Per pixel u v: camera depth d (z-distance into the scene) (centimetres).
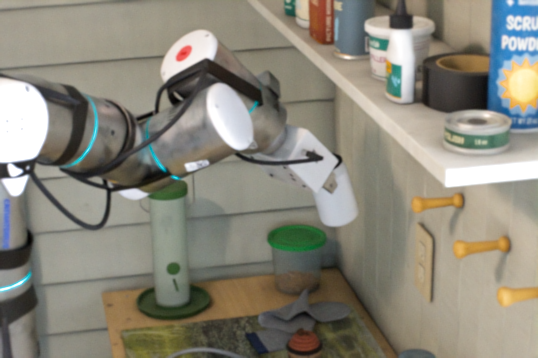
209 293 232.5
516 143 123.0
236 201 236.6
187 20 222.2
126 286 238.3
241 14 224.1
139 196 166.4
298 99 231.9
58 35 217.5
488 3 151.4
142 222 234.6
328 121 235.5
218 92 158.0
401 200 197.0
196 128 156.8
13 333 134.0
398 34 135.9
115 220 232.1
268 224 240.5
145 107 225.7
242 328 217.1
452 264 174.8
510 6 122.0
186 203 234.5
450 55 140.6
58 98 140.5
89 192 229.6
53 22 216.7
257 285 235.6
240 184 235.9
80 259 233.7
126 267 236.2
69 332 239.2
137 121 165.9
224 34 224.4
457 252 150.4
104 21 218.8
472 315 168.2
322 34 167.0
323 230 243.5
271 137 170.8
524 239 147.2
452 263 174.8
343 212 185.8
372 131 210.1
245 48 225.9
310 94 232.2
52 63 218.6
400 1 135.3
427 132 127.2
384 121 134.2
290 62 229.7
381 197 208.4
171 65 163.9
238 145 157.8
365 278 223.9
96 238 233.3
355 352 207.2
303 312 223.0
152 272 237.6
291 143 173.9
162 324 219.8
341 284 235.2
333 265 247.1
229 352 206.7
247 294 231.7
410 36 136.3
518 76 124.2
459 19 162.3
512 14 122.2
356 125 220.2
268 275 240.1
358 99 144.1
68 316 237.2
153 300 228.7
